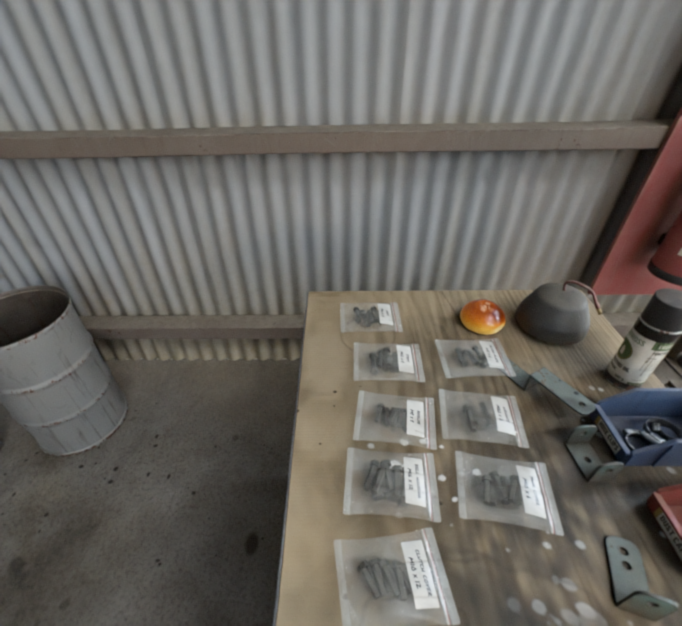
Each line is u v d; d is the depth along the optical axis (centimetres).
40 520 138.6
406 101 123.9
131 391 185.3
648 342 66.7
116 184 142.8
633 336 68.8
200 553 129.1
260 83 120.5
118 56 117.6
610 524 54.7
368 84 121.5
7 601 119.9
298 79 120.7
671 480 59.6
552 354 81.5
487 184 141.5
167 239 156.1
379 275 167.4
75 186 143.1
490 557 51.7
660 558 51.3
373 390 75.0
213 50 115.9
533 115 125.7
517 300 96.6
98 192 144.6
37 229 154.2
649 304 65.5
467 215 148.1
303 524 55.6
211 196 144.1
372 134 120.4
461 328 88.7
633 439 64.9
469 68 118.1
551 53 115.0
